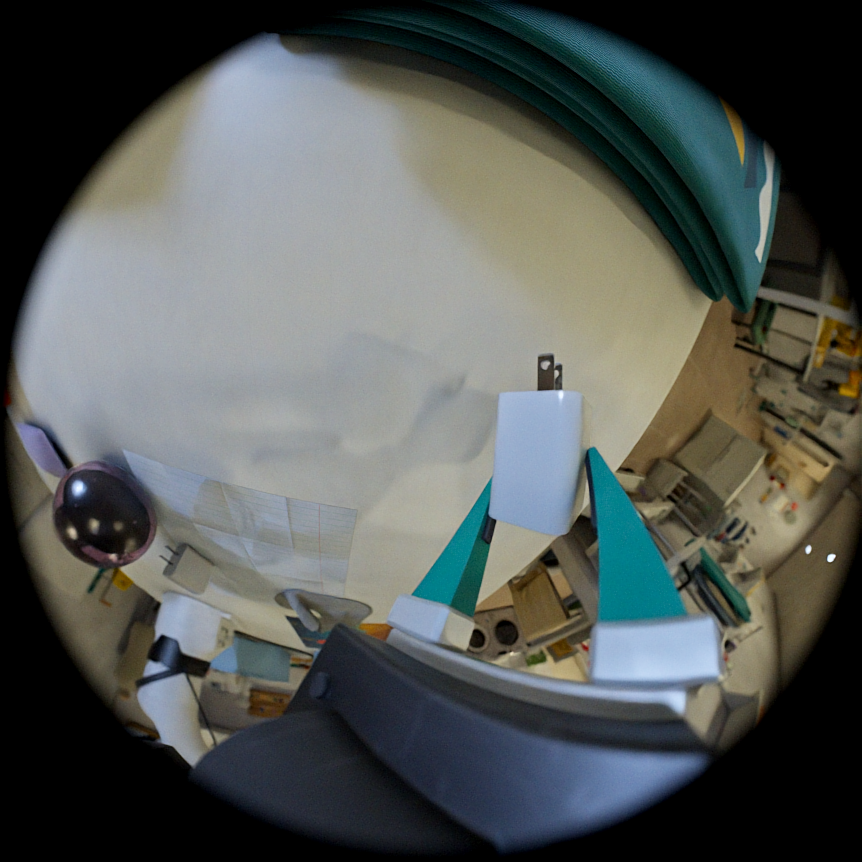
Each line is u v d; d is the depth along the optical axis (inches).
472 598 2.42
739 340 43.90
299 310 3.29
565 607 45.28
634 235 3.21
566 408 2.32
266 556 6.80
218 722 23.15
